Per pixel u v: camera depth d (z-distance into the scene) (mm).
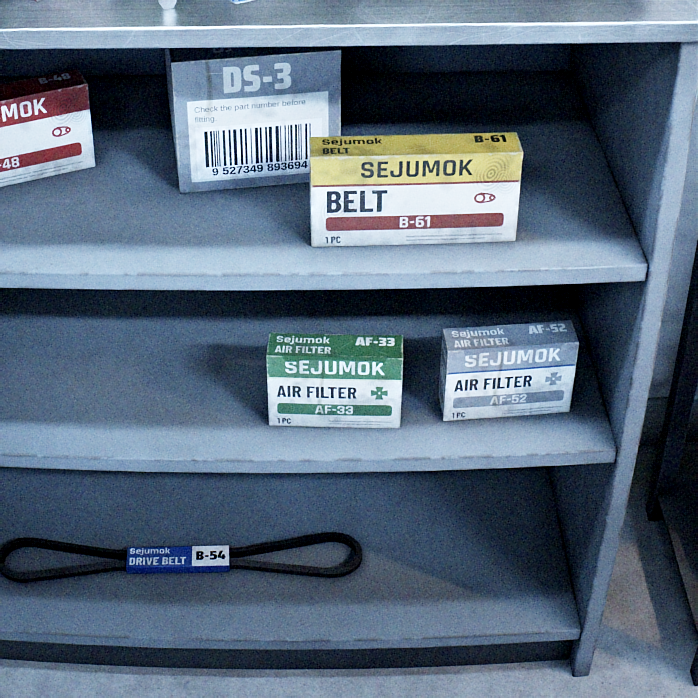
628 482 1292
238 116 1293
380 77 1558
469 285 1189
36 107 1317
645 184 1197
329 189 1199
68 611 1448
